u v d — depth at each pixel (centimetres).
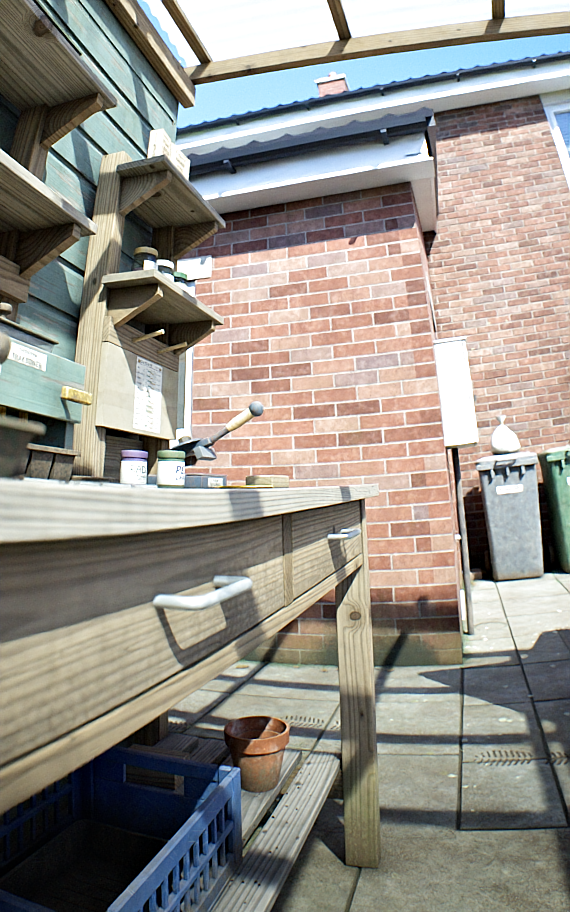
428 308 286.5
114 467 119.9
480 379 491.6
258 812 69.4
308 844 83.4
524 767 105.3
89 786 65.1
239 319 303.6
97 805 63.5
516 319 506.3
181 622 37.5
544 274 517.0
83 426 108.8
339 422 261.9
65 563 27.8
